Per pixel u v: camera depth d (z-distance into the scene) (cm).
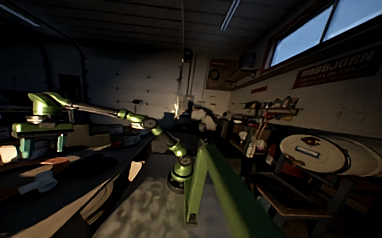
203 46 263.3
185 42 254.3
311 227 69.7
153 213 35.1
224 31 209.4
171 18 188.8
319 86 111.3
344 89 93.4
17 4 185.2
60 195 27.6
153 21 198.7
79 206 25.2
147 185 47.2
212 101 330.4
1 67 285.7
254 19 176.5
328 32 117.8
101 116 326.2
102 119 328.6
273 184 77.5
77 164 36.1
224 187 9.3
